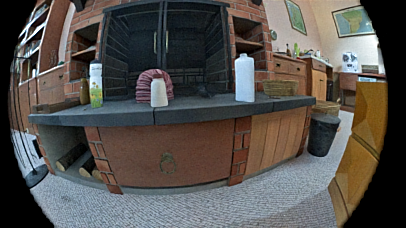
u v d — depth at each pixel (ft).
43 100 1.912
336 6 2.939
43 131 0.934
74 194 0.851
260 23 2.665
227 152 1.458
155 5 2.167
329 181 0.900
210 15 3.120
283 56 3.349
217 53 2.999
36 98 1.753
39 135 0.804
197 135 1.346
